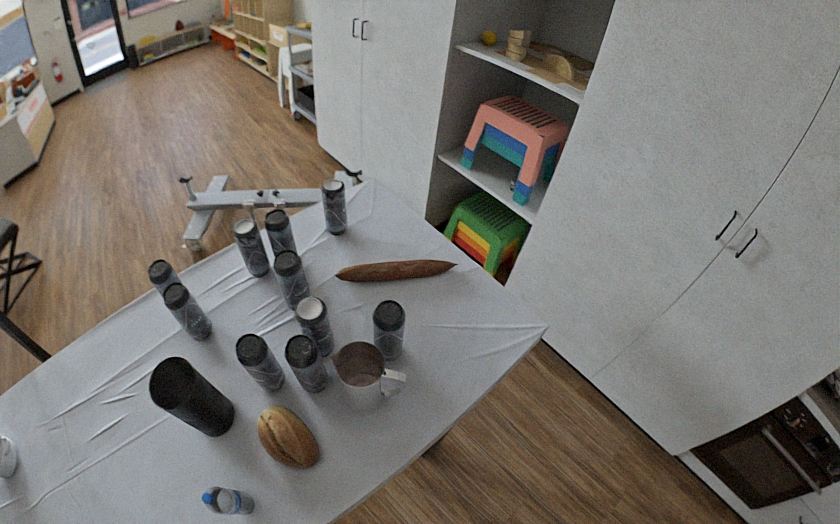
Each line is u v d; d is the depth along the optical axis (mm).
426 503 1151
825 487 540
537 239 1347
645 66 722
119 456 487
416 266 910
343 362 648
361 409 669
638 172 897
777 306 667
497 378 761
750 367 793
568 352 1498
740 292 763
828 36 290
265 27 3009
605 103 873
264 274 865
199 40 4874
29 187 2029
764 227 640
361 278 878
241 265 884
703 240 813
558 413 1450
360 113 1870
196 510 471
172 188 2172
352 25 1528
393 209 1097
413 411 692
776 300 666
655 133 799
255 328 768
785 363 676
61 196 1993
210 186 1995
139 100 3277
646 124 807
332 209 909
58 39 2783
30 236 1648
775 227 612
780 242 612
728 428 920
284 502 527
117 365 623
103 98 3430
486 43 1223
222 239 1906
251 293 831
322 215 1046
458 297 901
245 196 1888
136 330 697
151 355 664
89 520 361
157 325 720
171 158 2425
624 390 1312
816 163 455
